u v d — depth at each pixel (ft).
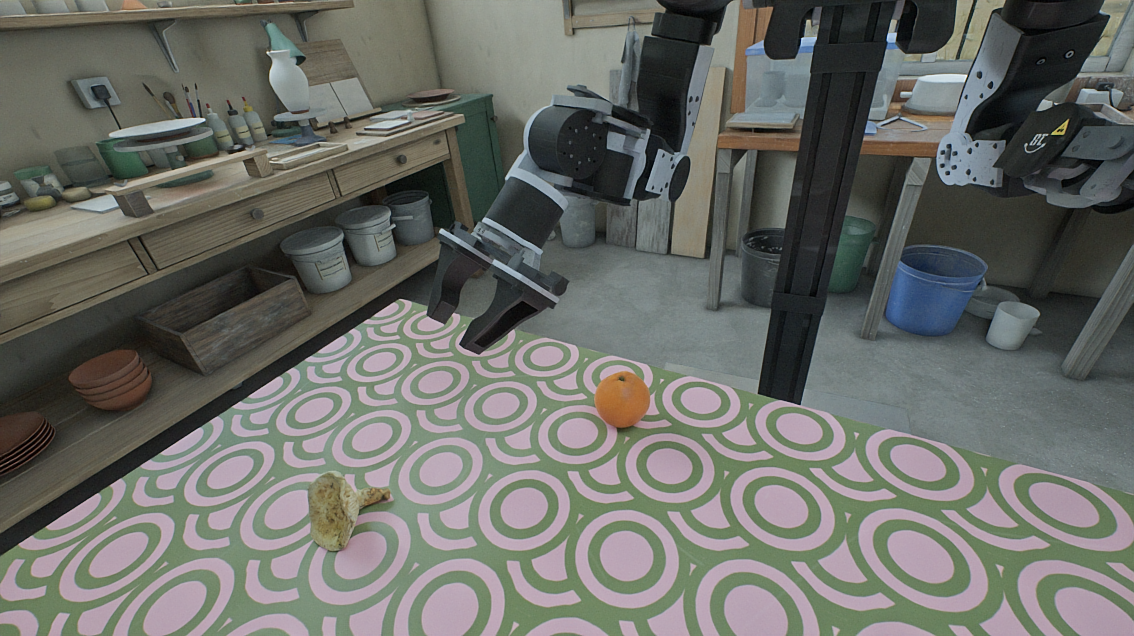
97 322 5.638
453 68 9.159
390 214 7.022
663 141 1.691
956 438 4.606
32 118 4.881
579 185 1.553
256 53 6.537
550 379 1.897
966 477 1.382
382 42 8.175
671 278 7.669
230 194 4.526
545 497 1.441
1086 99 5.211
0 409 4.912
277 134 6.614
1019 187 1.563
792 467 1.459
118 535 1.452
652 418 1.677
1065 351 5.500
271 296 5.546
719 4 1.632
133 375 4.595
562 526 1.356
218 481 1.598
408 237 7.547
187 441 1.770
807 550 1.242
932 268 6.201
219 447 1.731
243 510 1.492
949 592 1.131
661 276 7.751
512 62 8.528
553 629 1.134
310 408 1.869
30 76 4.814
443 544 1.340
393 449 1.654
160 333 5.065
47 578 1.352
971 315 6.212
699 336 6.312
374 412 1.820
